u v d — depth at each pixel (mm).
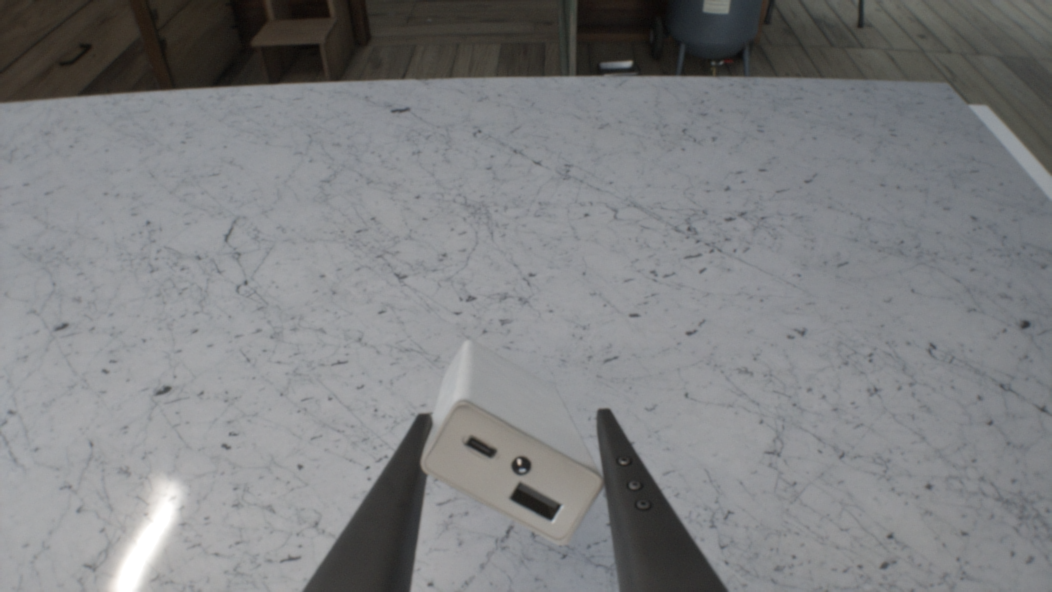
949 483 421
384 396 489
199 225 644
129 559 396
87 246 626
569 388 491
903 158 702
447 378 250
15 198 693
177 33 2433
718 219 630
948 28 3200
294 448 457
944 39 3098
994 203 642
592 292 563
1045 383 476
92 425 471
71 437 463
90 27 1813
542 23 3231
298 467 446
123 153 750
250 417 477
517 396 217
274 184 691
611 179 680
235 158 731
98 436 464
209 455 453
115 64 1946
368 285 575
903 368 494
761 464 440
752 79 835
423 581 388
